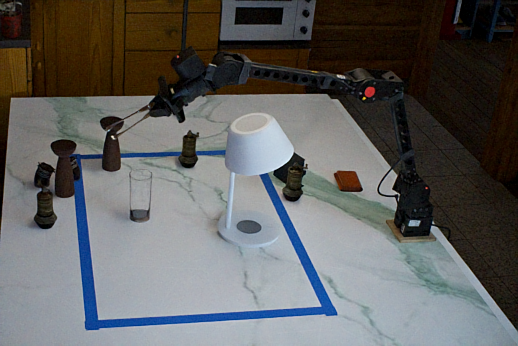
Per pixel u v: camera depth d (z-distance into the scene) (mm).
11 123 2913
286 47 4281
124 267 2182
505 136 4186
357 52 5070
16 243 2247
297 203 2542
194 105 3156
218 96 3249
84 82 4162
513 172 4277
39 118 2965
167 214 2435
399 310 2091
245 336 1963
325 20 4918
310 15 4234
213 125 3006
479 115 5069
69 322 1965
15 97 3195
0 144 3282
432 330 2025
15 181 2549
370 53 5091
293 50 4305
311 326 2012
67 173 2446
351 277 2208
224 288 2128
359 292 2150
